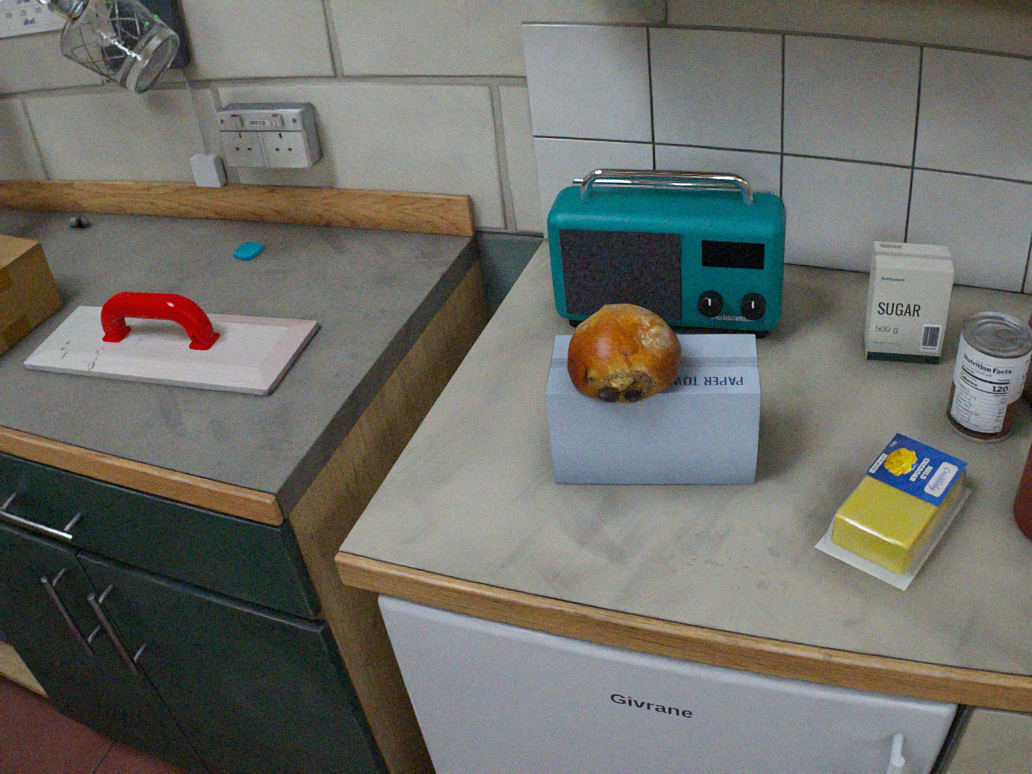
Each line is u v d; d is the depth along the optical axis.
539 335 1.132
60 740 1.738
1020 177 1.020
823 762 0.829
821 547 0.825
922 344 1.003
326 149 1.353
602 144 1.194
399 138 1.301
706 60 1.080
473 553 0.867
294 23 1.242
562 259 1.067
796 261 1.197
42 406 1.120
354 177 1.366
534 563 0.850
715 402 0.847
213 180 1.430
